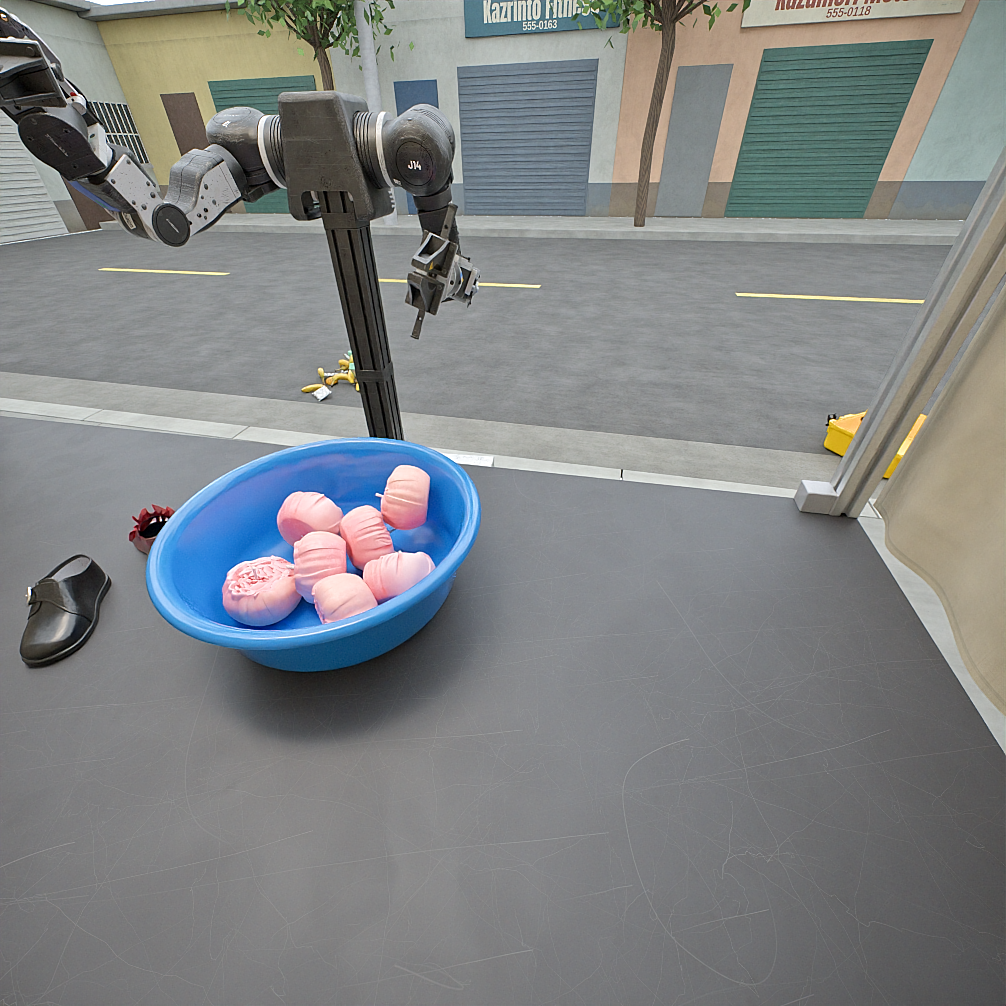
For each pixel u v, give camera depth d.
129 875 0.359
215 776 0.415
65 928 0.335
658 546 0.646
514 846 0.370
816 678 0.482
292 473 0.646
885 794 0.395
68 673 0.501
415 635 0.533
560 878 0.353
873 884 0.347
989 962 0.313
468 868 0.359
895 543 0.621
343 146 0.711
